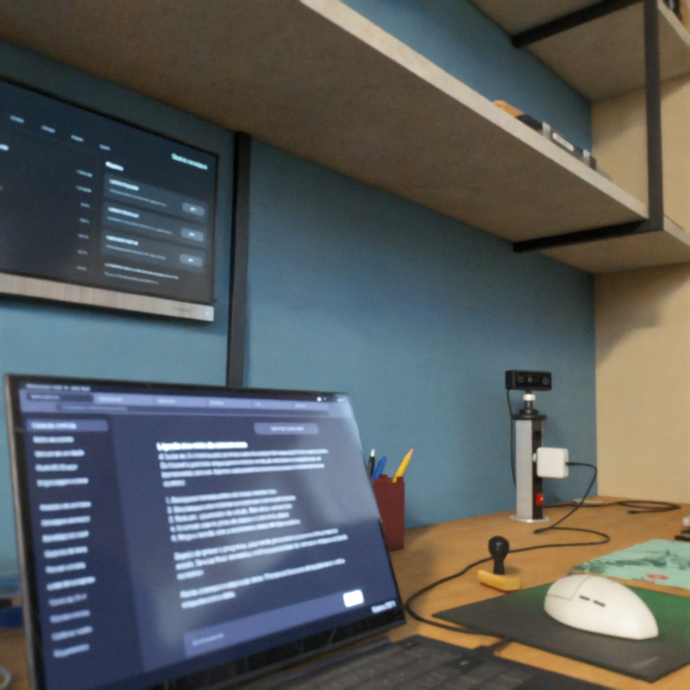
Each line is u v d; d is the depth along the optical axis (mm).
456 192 1191
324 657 498
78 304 759
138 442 460
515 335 1509
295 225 1032
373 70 777
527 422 1323
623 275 1789
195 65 774
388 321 1184
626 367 1763
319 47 731
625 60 1661
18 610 602
